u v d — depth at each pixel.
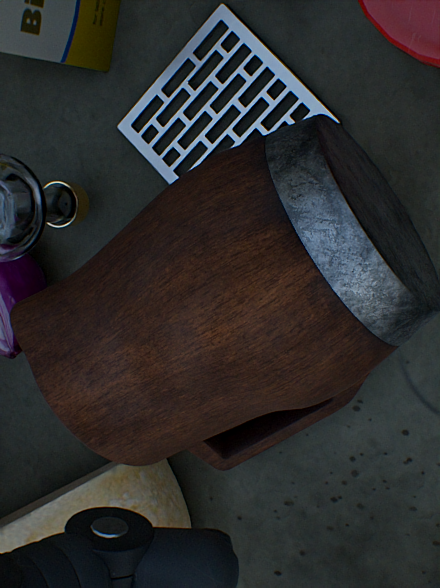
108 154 0.549
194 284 0.394
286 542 0.542
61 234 0.569
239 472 0.547
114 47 0.537
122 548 0.198
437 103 0.474
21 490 0.608
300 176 0.386
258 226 0.387
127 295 0.417
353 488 0.522
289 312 0.385
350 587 0.531
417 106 0.478
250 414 0.436
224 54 0.508
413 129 0.481
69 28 0.489
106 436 0.443
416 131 0.480
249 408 0.427
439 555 0.509
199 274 0.393
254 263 0.384
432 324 0.492
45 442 0.596
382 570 0.523
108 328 0.423
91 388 0.433
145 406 0.428
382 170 0.490
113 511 0.213
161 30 0.525
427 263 0.448
